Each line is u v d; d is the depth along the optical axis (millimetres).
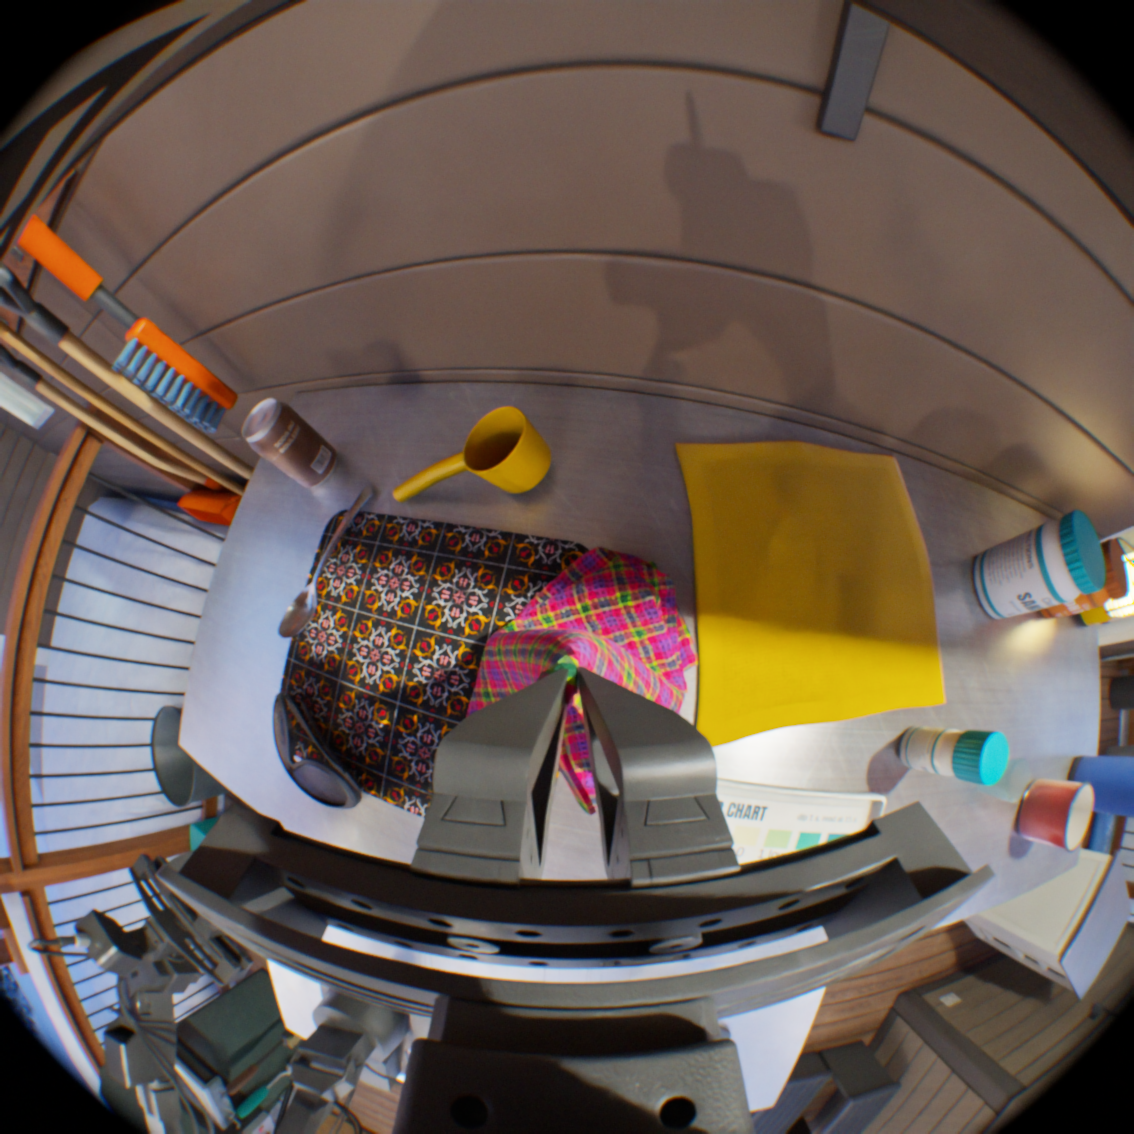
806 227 166
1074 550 144
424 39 70
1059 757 185
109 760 777
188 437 496
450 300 305
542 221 216
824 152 108
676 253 223
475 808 59
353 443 418
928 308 174
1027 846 160
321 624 343
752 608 308
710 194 168
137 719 709
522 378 412
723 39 61
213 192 138
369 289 290
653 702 91
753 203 164
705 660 298
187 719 325
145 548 1090
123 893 545
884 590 296
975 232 96
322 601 351
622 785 61
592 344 342
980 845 187
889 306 193
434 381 436
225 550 396
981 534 299
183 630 1061
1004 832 181
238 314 303
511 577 339
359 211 201
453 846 50
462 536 356
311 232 213
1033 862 146
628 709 88
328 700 318
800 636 295
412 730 303
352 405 441
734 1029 220
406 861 266
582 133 142
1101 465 157
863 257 166
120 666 916
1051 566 172
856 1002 569
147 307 247
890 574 300
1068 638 230
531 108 126
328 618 345
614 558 320
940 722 248
